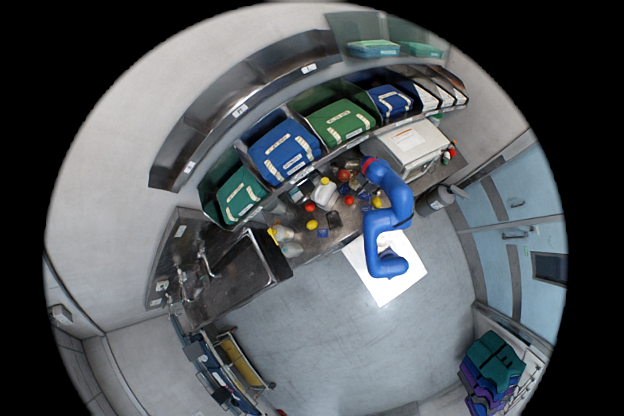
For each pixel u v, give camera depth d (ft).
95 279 0.887
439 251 4.356
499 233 1.651
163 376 3.874
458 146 1.562
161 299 3.699
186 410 3.540
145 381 2.743
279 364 7.288
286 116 1.361
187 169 1.129
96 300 1.060
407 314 4.980
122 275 1.671
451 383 3.866
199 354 5.453
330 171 2.745
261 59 0.429
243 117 1.129
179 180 1.174
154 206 1.385
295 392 7.212
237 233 3.401
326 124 1.331
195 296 5.765
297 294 6.482
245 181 1.762
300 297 6.448
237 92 0.741
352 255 2.668
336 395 6.312
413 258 2.286
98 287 1.038
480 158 1.128
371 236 1.460
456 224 3.763
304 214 3.016
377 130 1.269
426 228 4.485
